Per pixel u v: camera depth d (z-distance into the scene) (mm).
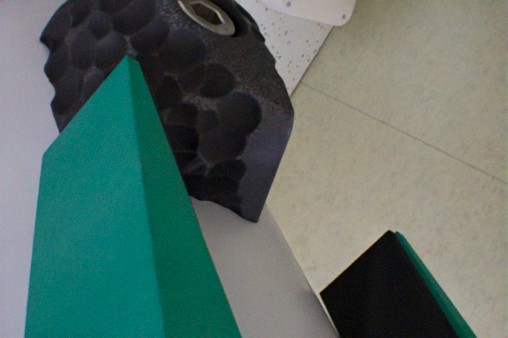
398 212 480
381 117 515
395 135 503
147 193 69
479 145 460
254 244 110
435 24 515
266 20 527
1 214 97
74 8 113
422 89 502
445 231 454
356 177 510
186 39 104
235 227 109
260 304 100
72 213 80
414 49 518
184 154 102
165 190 73
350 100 538
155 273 59
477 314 421
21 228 96
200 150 101
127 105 85
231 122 102
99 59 106
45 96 111
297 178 542
